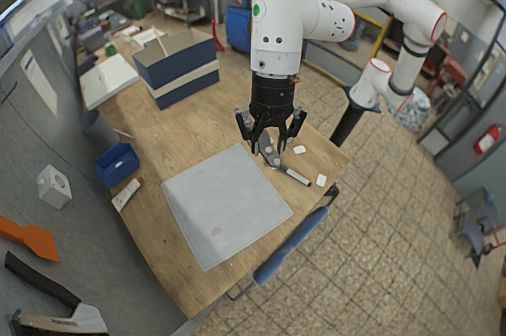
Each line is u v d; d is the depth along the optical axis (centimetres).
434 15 24.0
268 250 52.5
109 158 61.5
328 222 141.4
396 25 310.6
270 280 118.5
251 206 59.3
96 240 37.7
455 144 143.4
